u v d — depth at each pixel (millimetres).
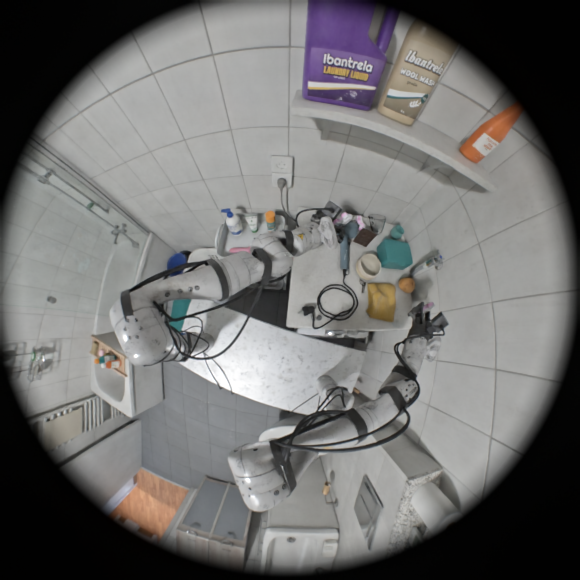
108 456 566
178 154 466
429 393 408
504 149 153
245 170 610
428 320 392
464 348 316
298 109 201
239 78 218
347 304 664
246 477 121
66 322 609
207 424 1173
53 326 506
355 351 792
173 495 783
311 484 629
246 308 1504
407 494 186
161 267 1344
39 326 415
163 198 740
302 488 594
